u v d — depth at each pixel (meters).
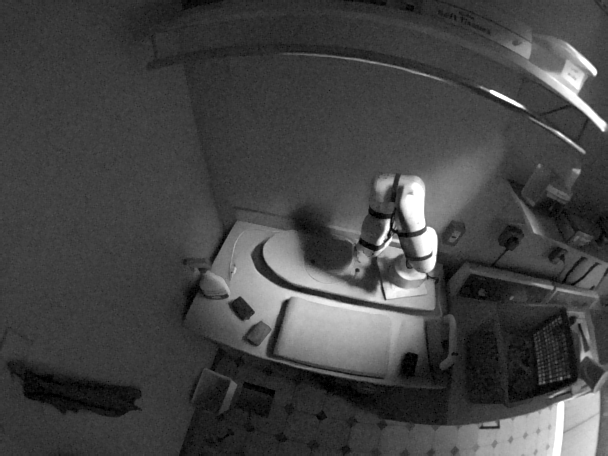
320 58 0.563
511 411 0.522
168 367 0.909
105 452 0.400
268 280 0.994
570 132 0.381
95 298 0.503
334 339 0.790
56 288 0.362
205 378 1.248
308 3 0.260
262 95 0.697
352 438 1.168
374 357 0.746
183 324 0.840
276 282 0.989
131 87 0.474
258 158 0.906
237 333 0.835
